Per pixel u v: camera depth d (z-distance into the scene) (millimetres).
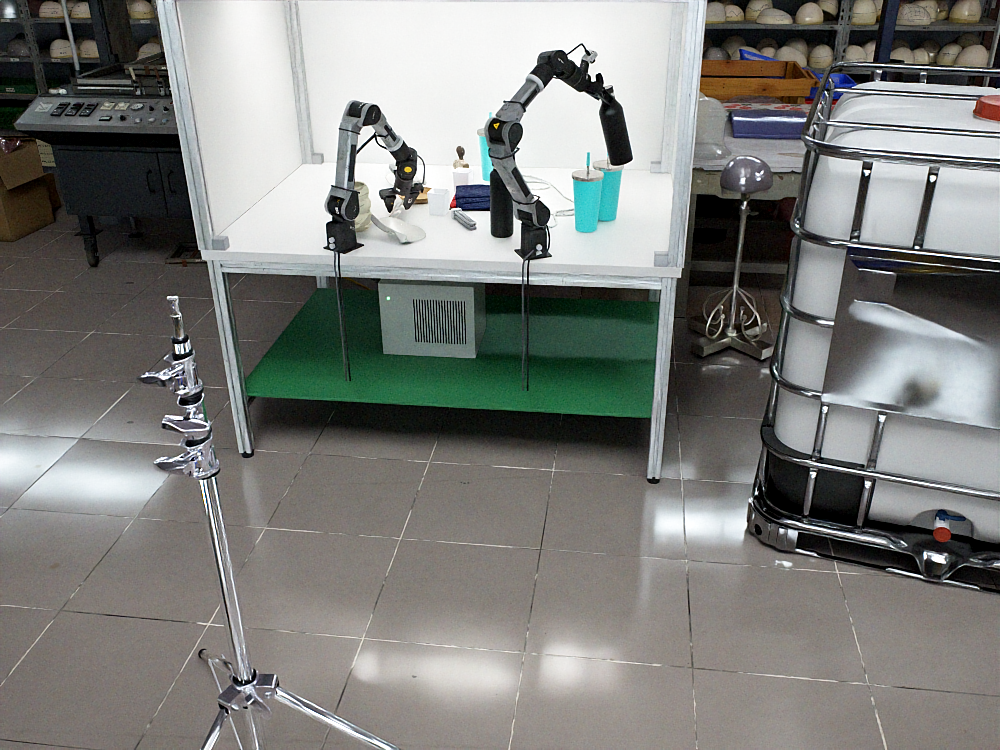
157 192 4571
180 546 2788
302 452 3242
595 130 3548
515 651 2394
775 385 2661
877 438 2471
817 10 6049
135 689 2293
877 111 2723
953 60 6200
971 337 2257
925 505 2534
